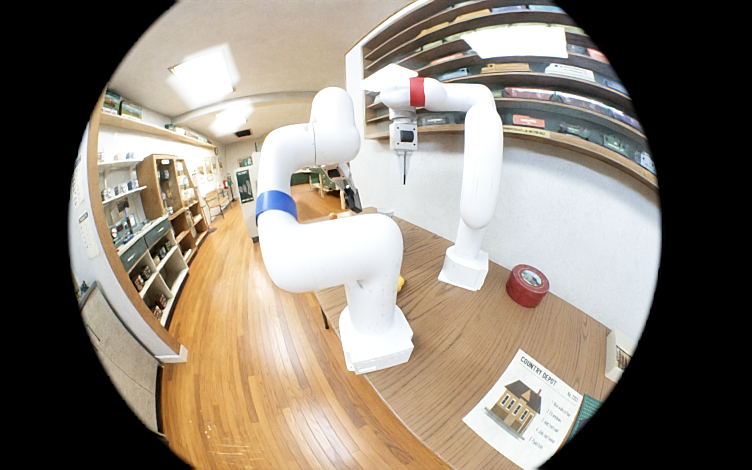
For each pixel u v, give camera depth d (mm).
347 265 172
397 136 428
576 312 195
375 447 329
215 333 863
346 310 315
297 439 334
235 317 1070
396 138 430
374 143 1016
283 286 161
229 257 1939
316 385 683
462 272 428
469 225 323
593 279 167
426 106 335
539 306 291
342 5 519
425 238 736
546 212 330
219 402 374
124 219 476
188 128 2004
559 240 297
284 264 153
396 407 176
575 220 236
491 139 225
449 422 127
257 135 5685
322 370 783
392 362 247
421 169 765
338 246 170
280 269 153
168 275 1219
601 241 146
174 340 514
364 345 242
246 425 314
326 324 1067
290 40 918
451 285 455
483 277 399
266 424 371
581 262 219
